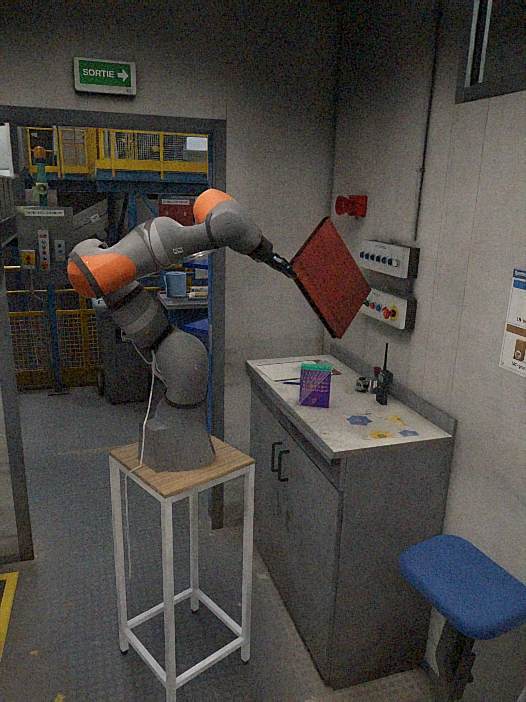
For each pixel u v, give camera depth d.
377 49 2.204
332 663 1.998
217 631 2.309
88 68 2.176
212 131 2.427
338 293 1.854
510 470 1.644
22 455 2.558
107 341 4.448
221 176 2.493
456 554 1.657
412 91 1.997
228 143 2.466
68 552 2.779
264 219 2.614
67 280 4.653
